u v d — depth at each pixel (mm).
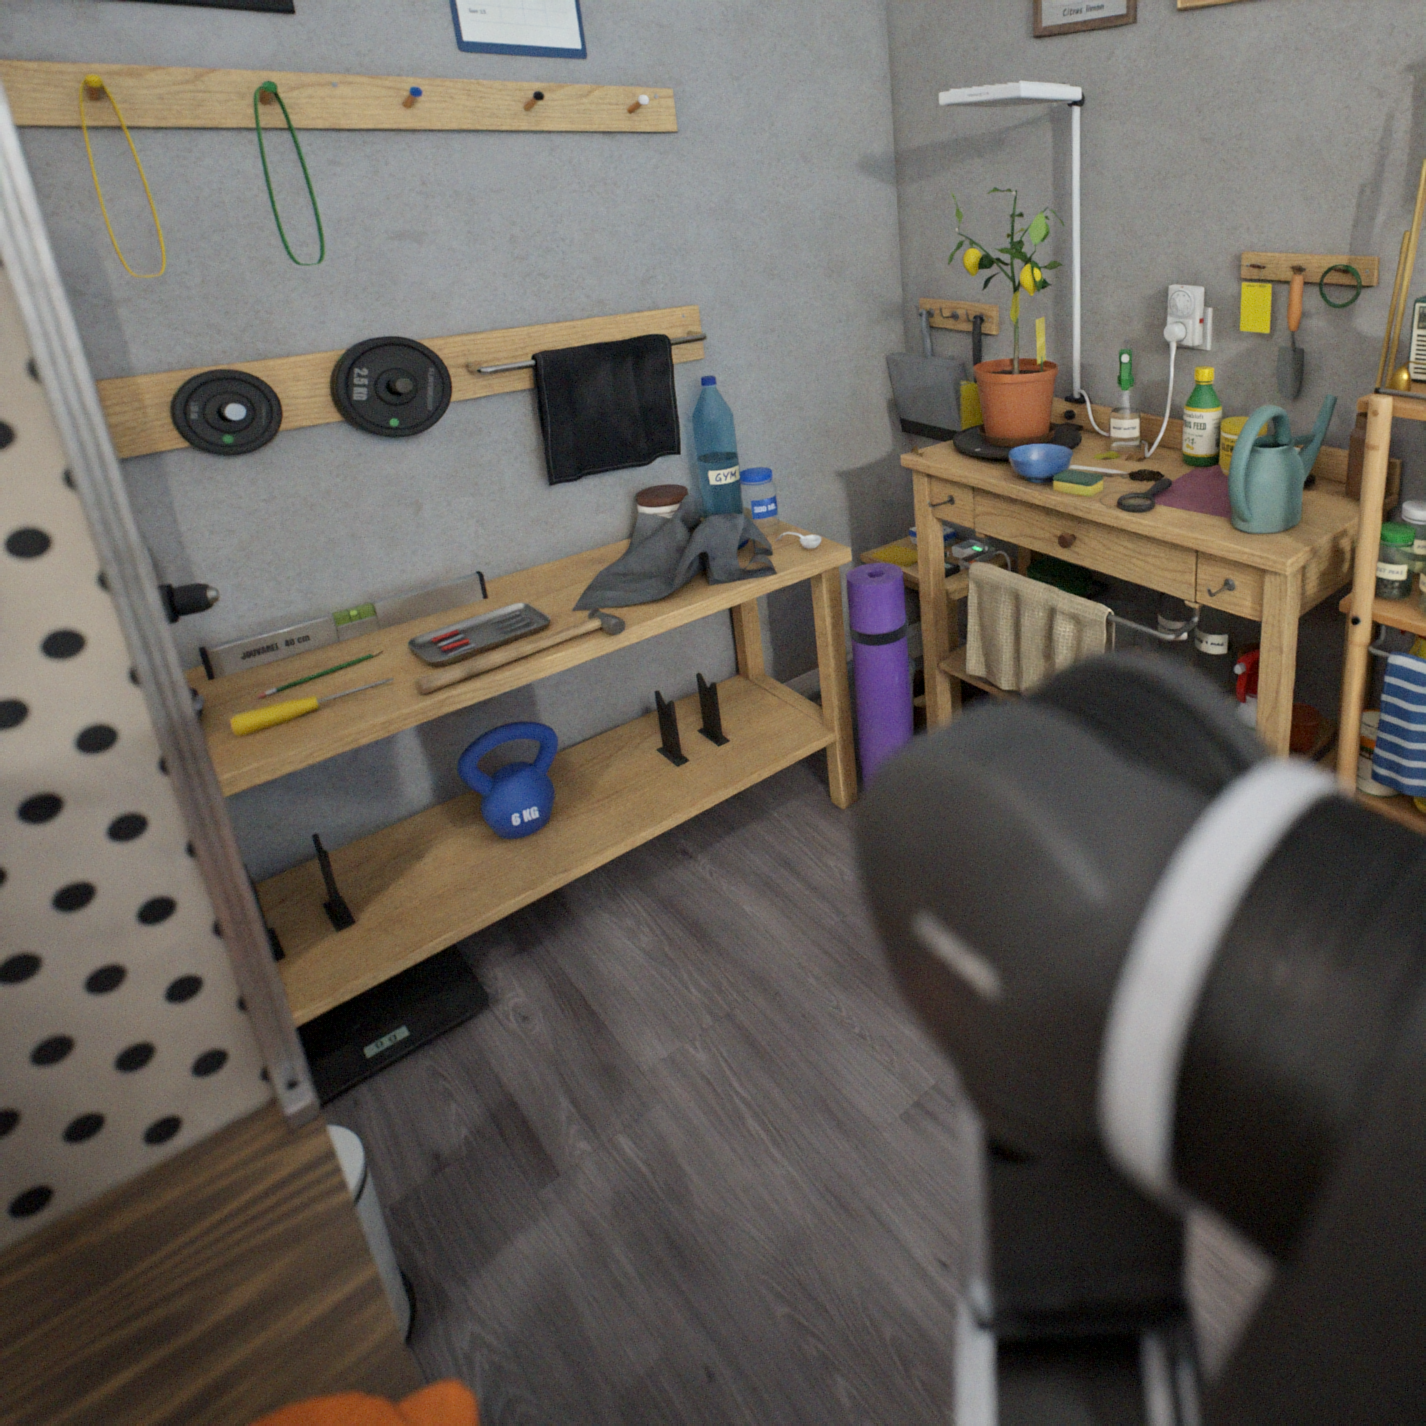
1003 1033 236
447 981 1676
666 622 1705
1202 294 1867
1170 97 1847
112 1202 602
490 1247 1276
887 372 2542
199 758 583
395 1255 1270
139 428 1460
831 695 2055
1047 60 2028
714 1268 1244
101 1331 534
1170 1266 270
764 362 2262
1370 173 1619
